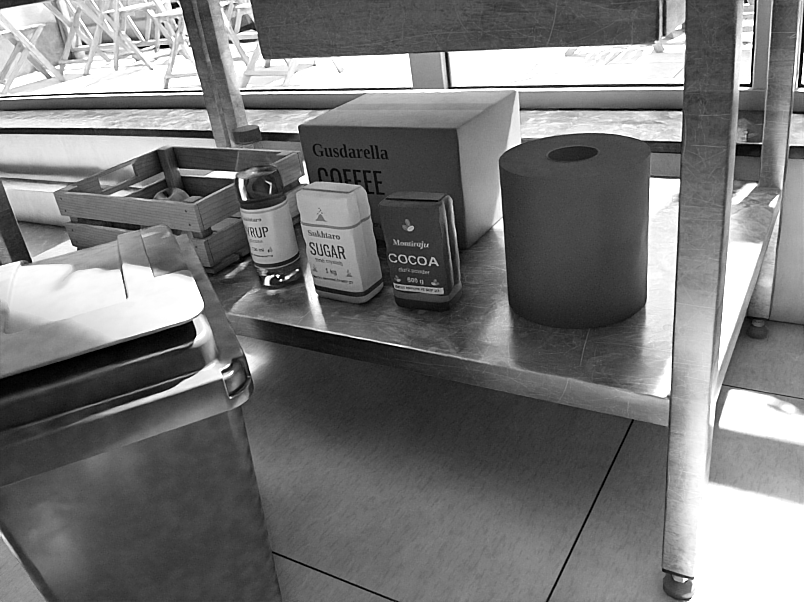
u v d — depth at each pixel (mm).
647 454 1131
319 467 1205
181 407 646
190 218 1167
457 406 1303
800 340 1344
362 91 1899
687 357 732
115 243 853
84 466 651
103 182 2282
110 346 657
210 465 706
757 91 1422
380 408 1328
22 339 636
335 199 982
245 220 1097
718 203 645
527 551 994
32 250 2343
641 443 1155
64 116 2393
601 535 1002
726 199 644
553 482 1104
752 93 1429
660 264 1038
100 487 668
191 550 746
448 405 1309
